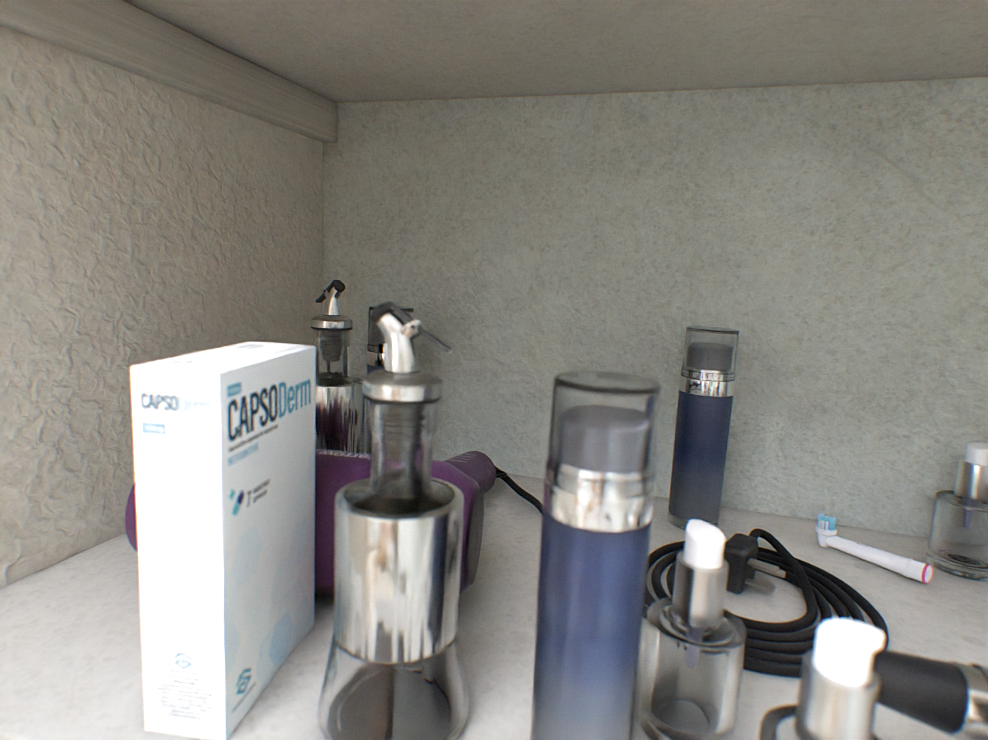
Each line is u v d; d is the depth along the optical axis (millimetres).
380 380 237
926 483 493
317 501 334
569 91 523
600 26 383
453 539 247
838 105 477
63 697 274
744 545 391
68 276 381
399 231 603
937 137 460
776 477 527
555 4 354
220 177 490
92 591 359
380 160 599
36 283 364
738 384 526
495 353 590
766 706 290
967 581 425
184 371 230
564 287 561
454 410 611
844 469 510
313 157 601
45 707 268
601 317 554
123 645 311
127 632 322
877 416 497
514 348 583
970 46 390
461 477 354
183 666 250
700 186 514
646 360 547
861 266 486
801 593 396
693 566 255
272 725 263
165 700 253
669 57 431
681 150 515
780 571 388
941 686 215
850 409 503
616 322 551
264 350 286
